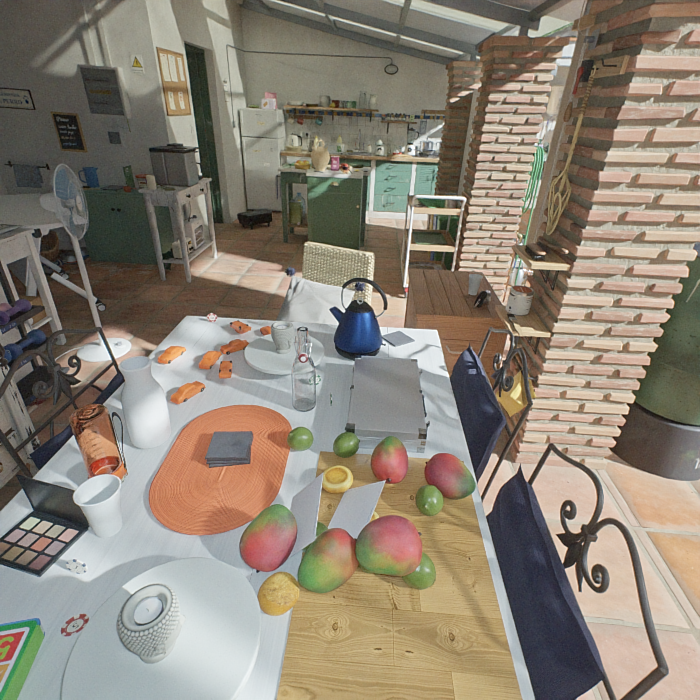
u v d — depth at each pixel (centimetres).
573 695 72.2
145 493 102.6
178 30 454.5
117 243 461.2
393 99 684.8
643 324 187.8
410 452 117.5
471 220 375.4
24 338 257.5
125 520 96.0
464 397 142.9
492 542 94.6
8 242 266.7
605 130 158.4
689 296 191.5
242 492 102.0
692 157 155.8
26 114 440.8
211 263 484.7
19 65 421.7
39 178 462.5
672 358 201.2
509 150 349.1
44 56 416.8
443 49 588.0
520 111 336.2
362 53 659.6
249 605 74.6
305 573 79.4
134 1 392.9
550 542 91.5
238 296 405.7
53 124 443.4
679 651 152.3
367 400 126.4
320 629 77.4
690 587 172.3
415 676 71.9
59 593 82.2
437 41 499.3
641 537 190.7
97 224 452.9
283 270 473.6
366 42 646.9
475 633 77.9
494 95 333.4
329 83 679.7
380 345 158.4
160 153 401.4
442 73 665.7
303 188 695.1
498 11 324.7
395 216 710.9
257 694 69.3
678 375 201.3
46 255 461.0
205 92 563.4
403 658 74.0
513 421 236.4
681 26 140.8
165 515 95.9
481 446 128.4
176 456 111.5
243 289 421.7
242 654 68.3
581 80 174.2
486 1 322.4
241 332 171.5
